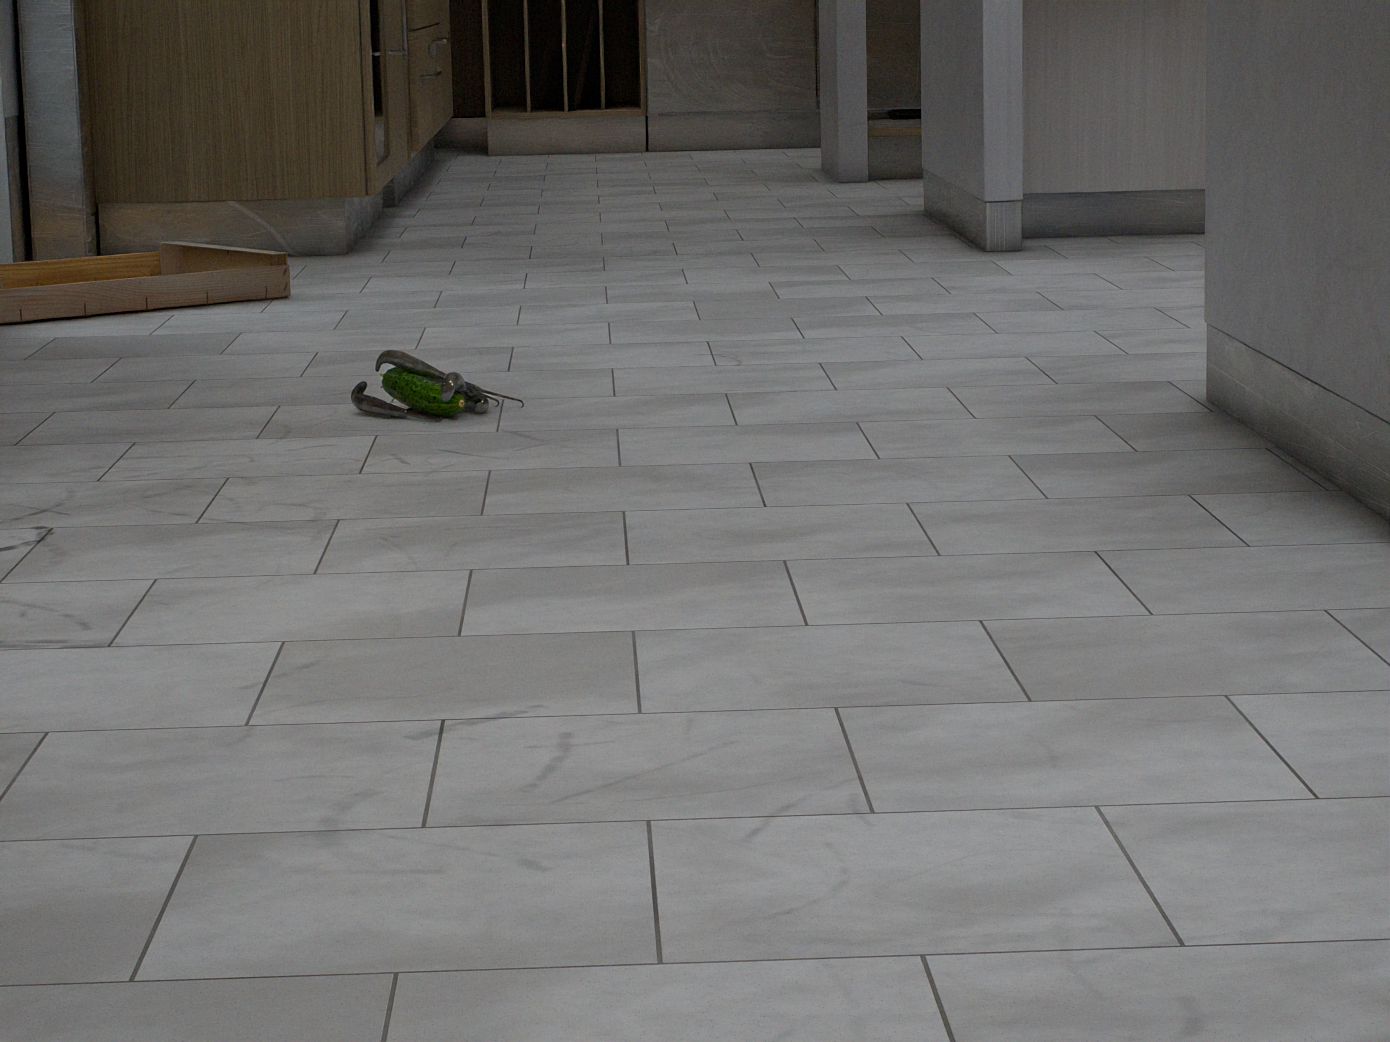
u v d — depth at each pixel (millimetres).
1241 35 3631
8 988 1710
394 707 2355
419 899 1859
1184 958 1714
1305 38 3310
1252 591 2715
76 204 6126
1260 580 2763
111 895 1882
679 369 4353
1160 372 4199
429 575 2878
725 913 1817
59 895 1885
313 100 6274
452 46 10356
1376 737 2193
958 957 1725
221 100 6267
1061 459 3472
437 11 8834
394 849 1968
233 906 1854
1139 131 6306
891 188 7927
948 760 2157
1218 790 2062
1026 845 1943
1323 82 3235
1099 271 5622
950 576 2815
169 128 6274
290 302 5410
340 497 3330
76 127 6099
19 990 1707
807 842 1961
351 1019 1646
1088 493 3243
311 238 6328
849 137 8169
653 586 2801
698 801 2065
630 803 2064
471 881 1894
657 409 3953
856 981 1688
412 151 7705
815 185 8109
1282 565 2829
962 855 1924
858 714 2298
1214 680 2380
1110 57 6277
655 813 2038
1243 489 3245
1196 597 2695
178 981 1716
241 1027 1637
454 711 2337
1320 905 1805
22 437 3838
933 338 4651
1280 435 3500
